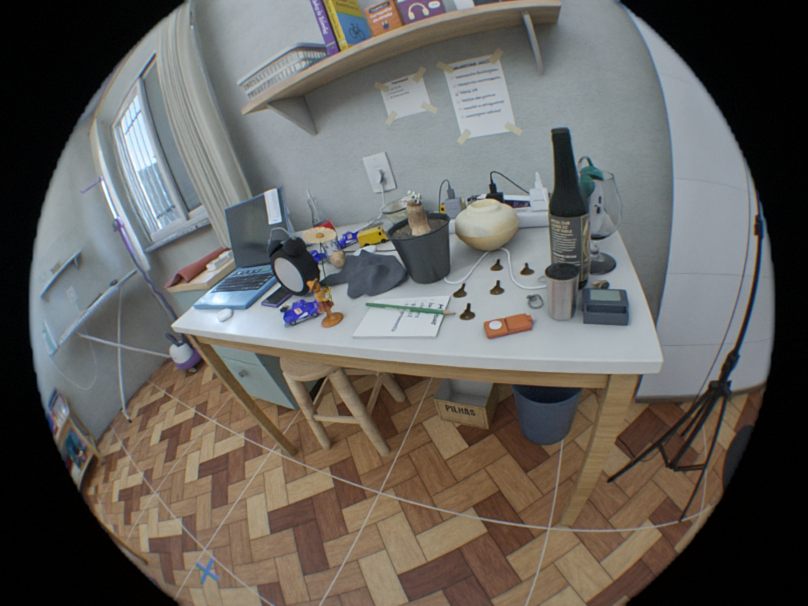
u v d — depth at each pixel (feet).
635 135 1.859
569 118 2.045
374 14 1.727
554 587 1.802
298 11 2.112
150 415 5.643
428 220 1.921
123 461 4.448
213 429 4.828
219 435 4.668
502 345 1.279
